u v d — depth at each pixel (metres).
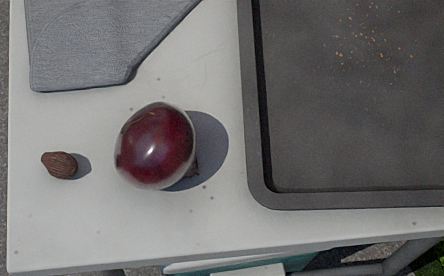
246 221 0.613
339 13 0.699
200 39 0.685
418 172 0.633
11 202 0.611
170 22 0.684
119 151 0.580
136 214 0.611
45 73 0.647
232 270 1.074
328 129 0.647
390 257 1.068
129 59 0.662
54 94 0.655
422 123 0.653
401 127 0.651
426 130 0.650
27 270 0.590
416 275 1.326
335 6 0.702
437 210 0.623
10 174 0.622
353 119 0.652
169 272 0.999
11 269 0.588
